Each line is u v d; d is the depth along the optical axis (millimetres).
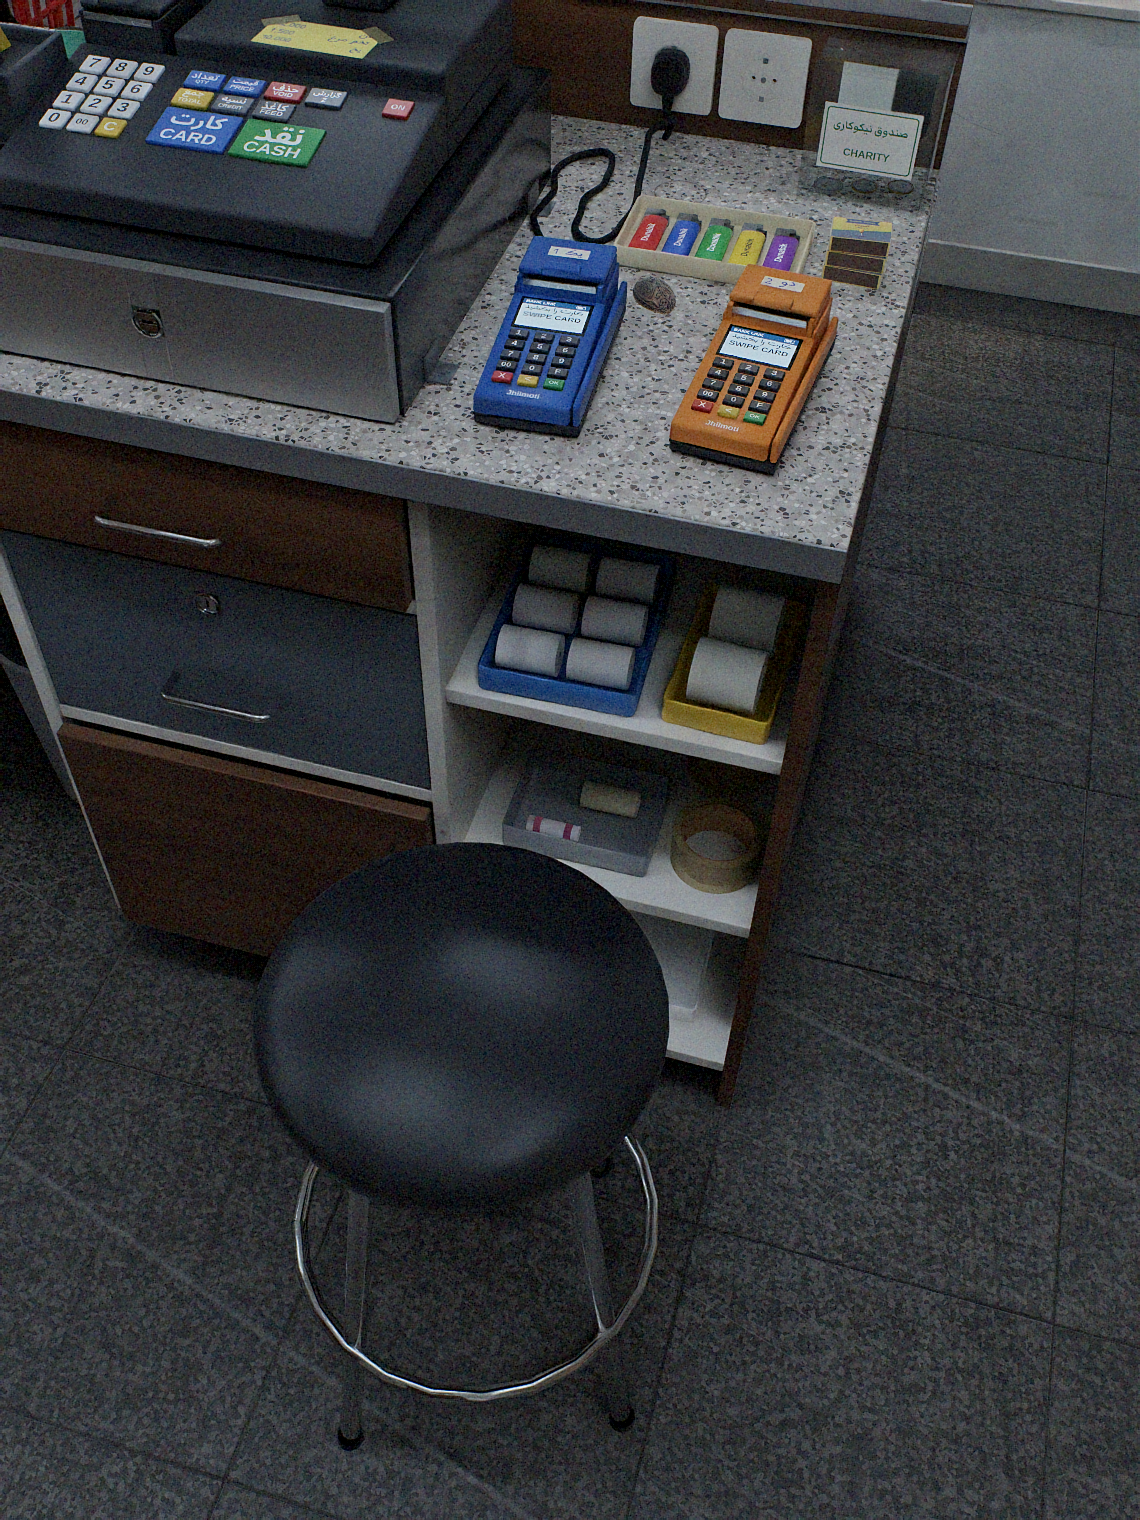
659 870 1539
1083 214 2834
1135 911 1955
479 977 1139
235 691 1433
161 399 1172
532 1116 1061
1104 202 2806
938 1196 1681
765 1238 1645
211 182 1123
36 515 1292
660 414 1167
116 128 1158
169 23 1212
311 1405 1519
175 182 1125
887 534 2472
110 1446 1489
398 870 1209
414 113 1159
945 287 3002
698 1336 1572
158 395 1175
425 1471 1477
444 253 1169
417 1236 1641
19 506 1290
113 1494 1459
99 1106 1743
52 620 1433
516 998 1127
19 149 1154
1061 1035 1825
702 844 1563
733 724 1298
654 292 1267
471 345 1229
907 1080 1781
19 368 1198
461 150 1239
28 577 1394
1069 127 2725
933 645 2293
